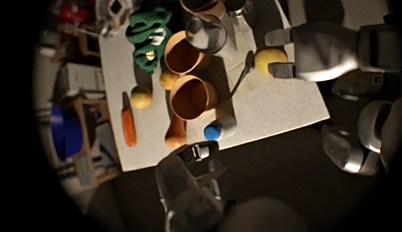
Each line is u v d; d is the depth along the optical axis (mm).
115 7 713
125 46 664
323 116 384
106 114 1696
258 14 462
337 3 1065
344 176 978
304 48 230
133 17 478
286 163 1127
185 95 497
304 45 230
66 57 1847
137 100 531
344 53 199
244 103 460
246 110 456
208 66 498
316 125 1033
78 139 1292
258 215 102
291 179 1105
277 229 90
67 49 1886
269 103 434
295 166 1103
